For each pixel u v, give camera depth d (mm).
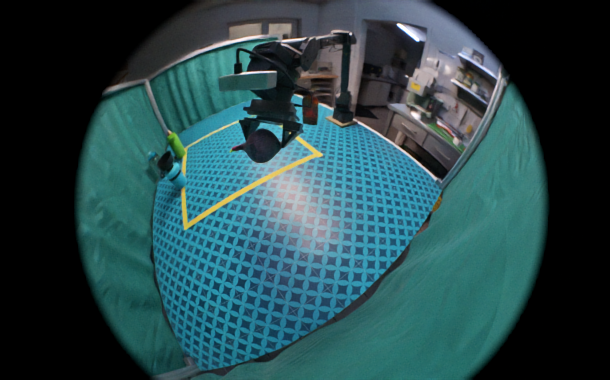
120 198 220
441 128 805
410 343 76
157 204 468
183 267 337
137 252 255
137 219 312
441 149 808
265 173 561
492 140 172
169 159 390
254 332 265
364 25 823
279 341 257
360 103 2932
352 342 149
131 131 288
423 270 193
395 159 642
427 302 116
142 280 215
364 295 978
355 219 457
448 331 51
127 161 277
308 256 392
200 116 949
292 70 199
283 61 163
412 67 2362
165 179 562
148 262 289
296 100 1078
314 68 1761
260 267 369
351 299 326
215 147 686
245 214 459
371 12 535
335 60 1666
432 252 239
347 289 342
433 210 1165
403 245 406
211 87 811
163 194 502
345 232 433
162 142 732
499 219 67
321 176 555
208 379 108
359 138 725
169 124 760
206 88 794
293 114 226
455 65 435
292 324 287
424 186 553
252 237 417
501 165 89
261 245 405
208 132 811
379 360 78
